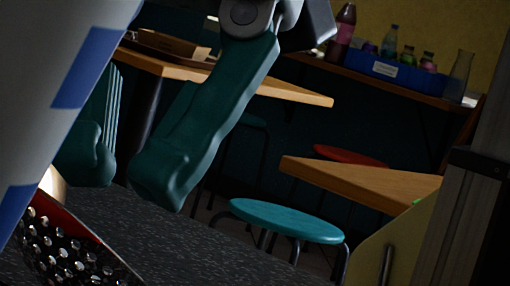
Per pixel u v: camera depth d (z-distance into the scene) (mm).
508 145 1196
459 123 5479
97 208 638
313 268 5172
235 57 455
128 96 6609
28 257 427
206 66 3415
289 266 635
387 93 5701
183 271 563
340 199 5799
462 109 5150
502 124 1198
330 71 5419
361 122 5768
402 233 1863
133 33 3534
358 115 5781
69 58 183
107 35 188
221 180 6192
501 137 1198
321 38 546
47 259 417
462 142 4811
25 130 185
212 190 5730
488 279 1199
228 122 453
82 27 182
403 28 5659
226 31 458
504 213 1193
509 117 1196
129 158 3661
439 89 5251
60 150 443
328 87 5889
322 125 5890
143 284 408
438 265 1218
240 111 458
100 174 451
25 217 416
